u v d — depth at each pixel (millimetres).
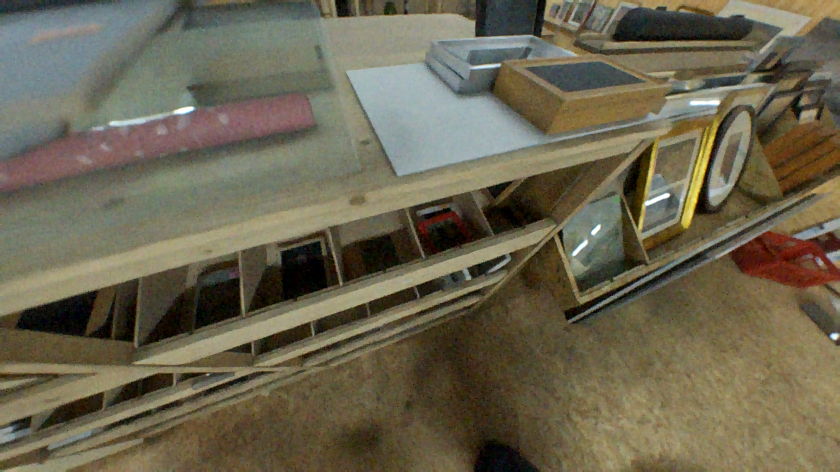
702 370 1422
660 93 292
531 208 610
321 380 1323
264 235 218
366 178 221
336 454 1135
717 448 1188
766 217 962
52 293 177
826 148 815
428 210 618
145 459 1074
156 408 812
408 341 1470
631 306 1667
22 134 90
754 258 1975
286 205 197
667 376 1397
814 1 1522
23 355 234
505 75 307
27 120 51
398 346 1450
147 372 382
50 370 263
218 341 392
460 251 490
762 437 1216
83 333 386
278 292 478
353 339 1051
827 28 1504
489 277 818
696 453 1175
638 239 697
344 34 526
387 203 247
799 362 1461
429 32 562
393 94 327
